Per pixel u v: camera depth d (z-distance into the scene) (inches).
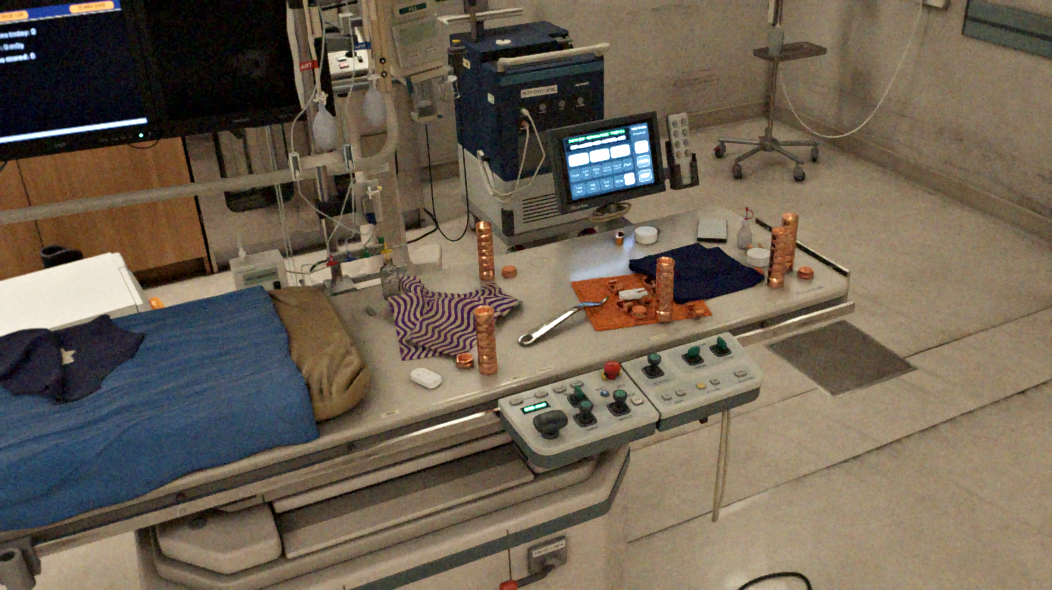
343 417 63.67
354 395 62.88
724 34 198.42
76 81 84.76
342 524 66.44
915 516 96.98
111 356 65.47
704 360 67.83
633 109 196.95
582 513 71.61
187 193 88.29
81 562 95.65
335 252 80.06
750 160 189.16
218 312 70.65
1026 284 139.67
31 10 80.93
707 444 109.29
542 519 70.18
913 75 169.58
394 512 67.37
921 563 91.10
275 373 62.83
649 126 90.34
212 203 147.56
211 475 59.20
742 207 168.71
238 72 88.68
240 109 90.34
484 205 151.65
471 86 144.43
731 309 74.48
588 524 72.59
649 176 91.16
